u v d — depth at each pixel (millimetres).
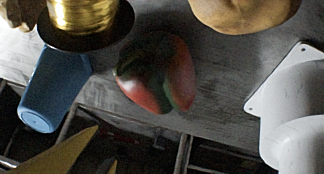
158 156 2158
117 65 273
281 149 299
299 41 295
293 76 302
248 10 205
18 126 2274
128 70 292
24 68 433
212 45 327
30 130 2099
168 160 2173
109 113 1891
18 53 409
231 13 207
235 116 411
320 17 267
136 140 2050
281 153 298
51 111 325
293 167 266
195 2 217
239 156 1958
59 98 336
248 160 1998
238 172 2155
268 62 327
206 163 2134
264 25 218
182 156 1785
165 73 284
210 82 371
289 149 283
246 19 213
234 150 1968
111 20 255
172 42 291
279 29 291
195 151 2017
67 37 253
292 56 304
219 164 2110
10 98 2034
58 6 229
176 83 290
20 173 106
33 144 2270
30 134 2125
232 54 330
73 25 240
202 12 218
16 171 111
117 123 1939
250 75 348
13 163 1546
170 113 437
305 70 297
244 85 362
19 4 278
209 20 220
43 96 325
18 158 2173
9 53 414
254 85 358
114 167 180
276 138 298
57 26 248
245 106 381
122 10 281
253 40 309
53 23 250
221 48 328
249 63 334
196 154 2098
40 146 2272
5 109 2054
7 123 2135
